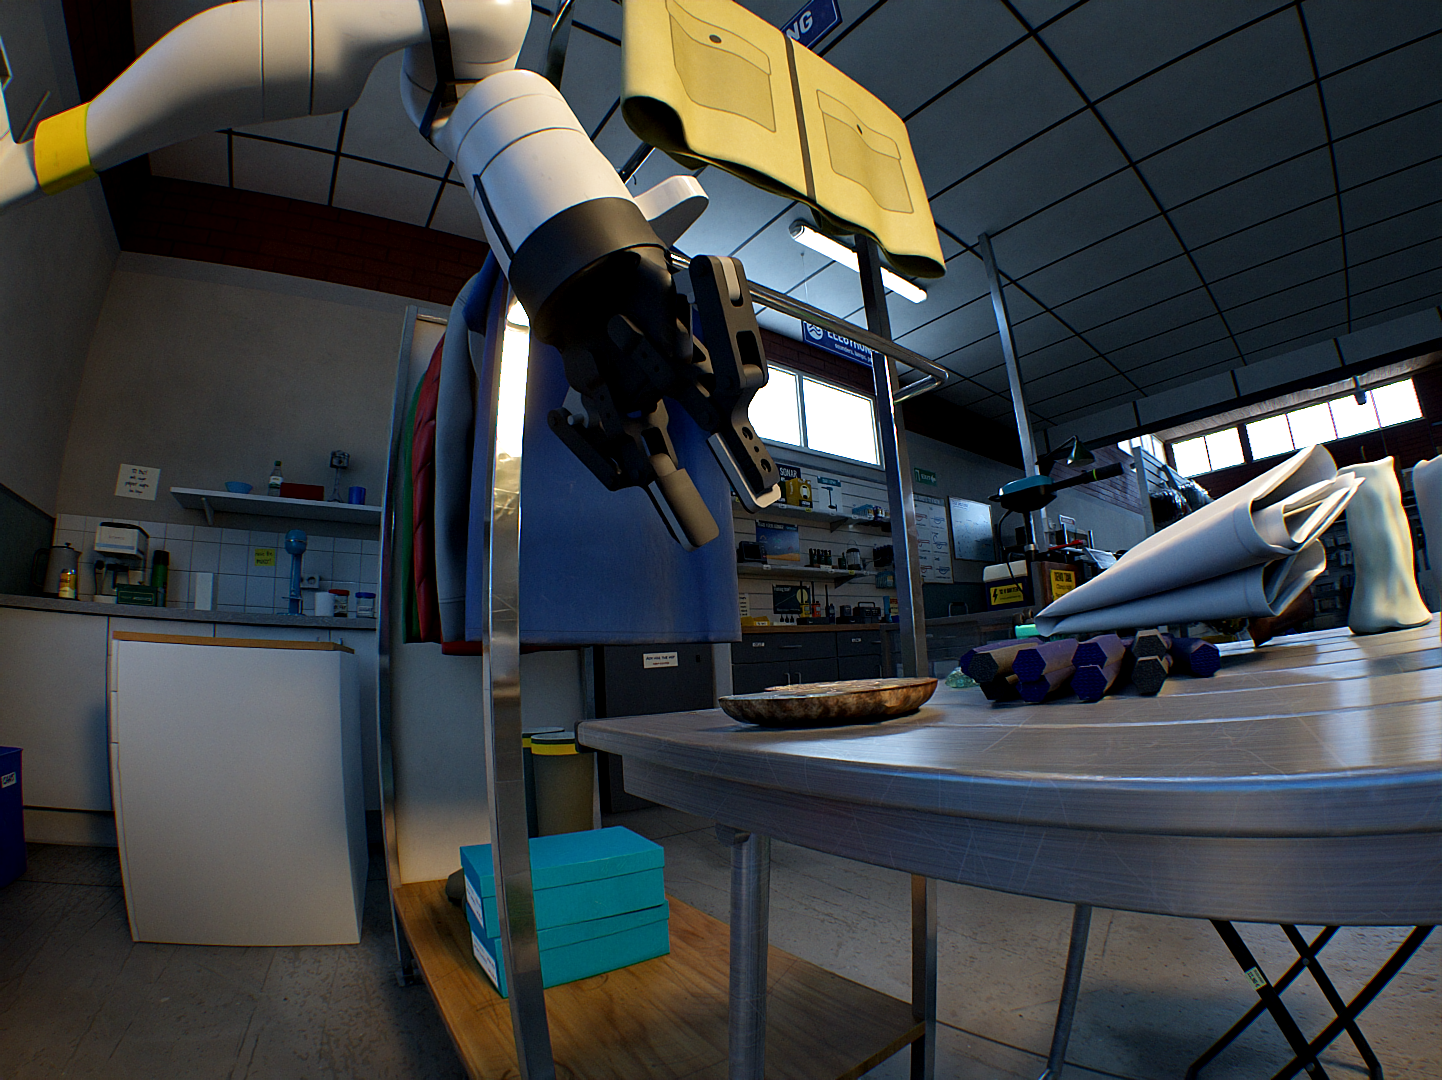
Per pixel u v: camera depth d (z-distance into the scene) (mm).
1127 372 5484
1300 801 73
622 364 279
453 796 1306
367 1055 784
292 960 1068
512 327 502
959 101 2490
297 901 1175
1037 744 149
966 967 1138
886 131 759
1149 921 1149
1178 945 1002
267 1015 820
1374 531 280
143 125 180
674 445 1001
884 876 1789
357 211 2888
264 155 2296
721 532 983
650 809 2899
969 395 6114
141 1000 708
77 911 931
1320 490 249
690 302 247
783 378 4846
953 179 3053
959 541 5866
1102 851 118
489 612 453
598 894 871
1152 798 95
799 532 4506
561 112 265
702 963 888
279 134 2202
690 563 977
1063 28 1984
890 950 1276
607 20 2018
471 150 258
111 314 2001
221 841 1110
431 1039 878
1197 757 102
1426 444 7725
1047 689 233
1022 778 118
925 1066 651
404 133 2428
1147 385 5775
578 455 313
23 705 1285
